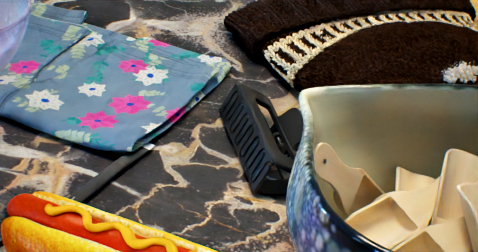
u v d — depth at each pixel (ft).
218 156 2.930
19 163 2.854
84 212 2.434
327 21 3.342
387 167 2.587
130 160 2.858
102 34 3.320
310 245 2.167
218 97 3.162
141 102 3.064
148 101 3.069
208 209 2.747
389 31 3.207
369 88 2.497
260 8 3.372
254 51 3.297
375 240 2.349
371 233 2.358
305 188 2.188
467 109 2.545
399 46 3.173
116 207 2.732
